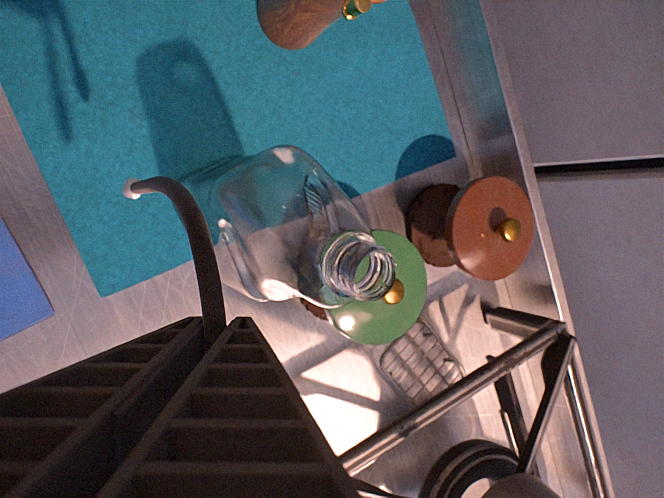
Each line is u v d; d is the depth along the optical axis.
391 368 0.571
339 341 0.543
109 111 0.436
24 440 0.087
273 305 0.511
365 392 0.560
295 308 0.521
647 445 0.651
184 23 0.454
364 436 0.563
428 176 0.574
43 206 0.425
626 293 0.591
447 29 0.550
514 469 0.538
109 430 0.092
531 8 0.554
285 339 0.519
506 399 0.539
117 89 0.438
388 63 0.540
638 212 0.540
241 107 0.480
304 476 0.072
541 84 0.580
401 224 0.564
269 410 0.101
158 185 0.204
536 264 0.573
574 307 0.666
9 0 0.403
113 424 0.093
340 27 0.516
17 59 0.408
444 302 0.594
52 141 0.420
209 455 0.087
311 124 0.508
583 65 0.529
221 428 0.086
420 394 0.589
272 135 0.495
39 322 0.425
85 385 0.115
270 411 0.101
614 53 0.497
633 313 0.593
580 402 0.550
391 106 0.545
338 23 0.515
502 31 0.596
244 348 0.128
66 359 0.440
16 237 0.419
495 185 0.505
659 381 0.599
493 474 0.529
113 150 0.440
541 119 0.598
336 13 0.410
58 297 0.434
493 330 0.610
